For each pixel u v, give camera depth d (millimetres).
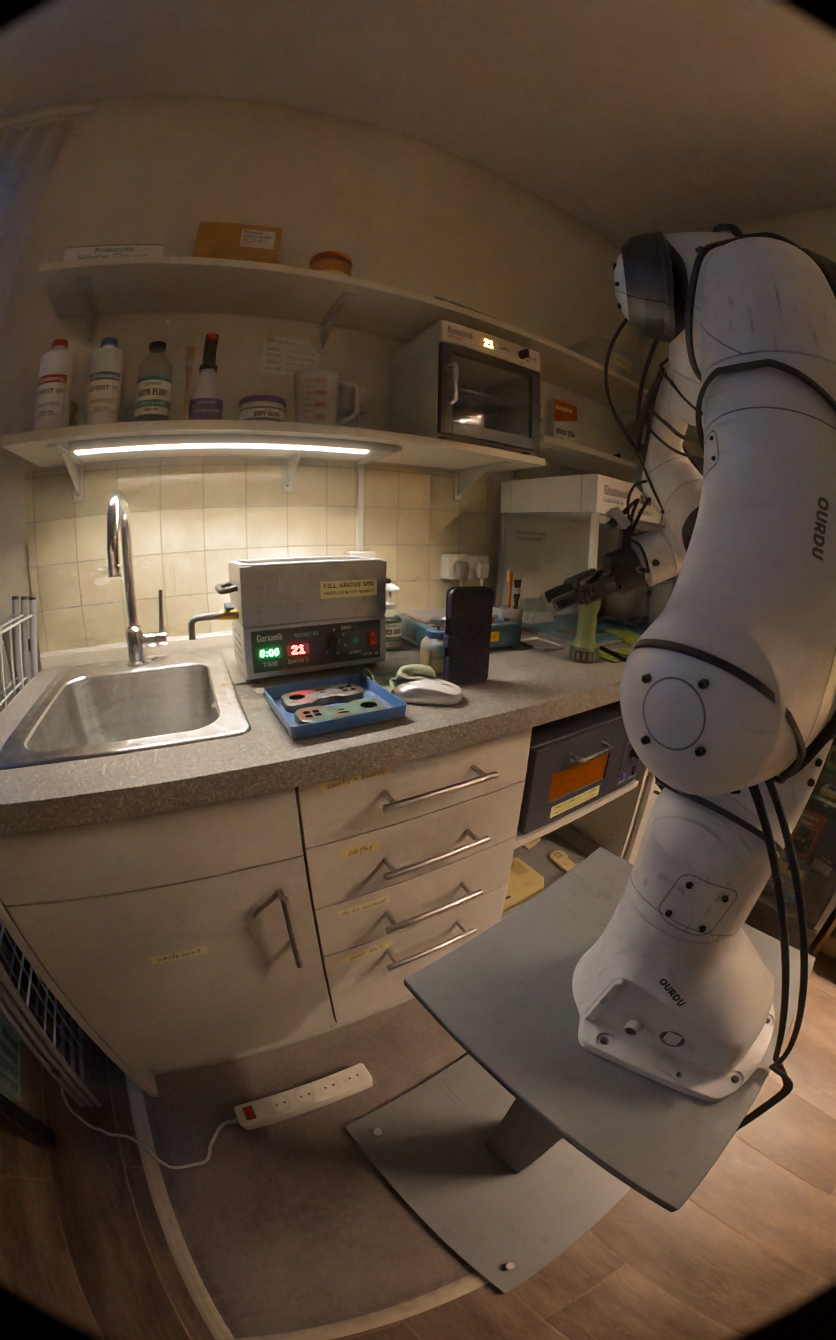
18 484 667
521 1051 278
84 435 538
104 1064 581
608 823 1206
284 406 754
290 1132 544
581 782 1020
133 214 564
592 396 1353
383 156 772
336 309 818
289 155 664
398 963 698
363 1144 528
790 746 157
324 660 788
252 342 837
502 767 741
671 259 203
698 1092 196
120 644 870
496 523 1312
